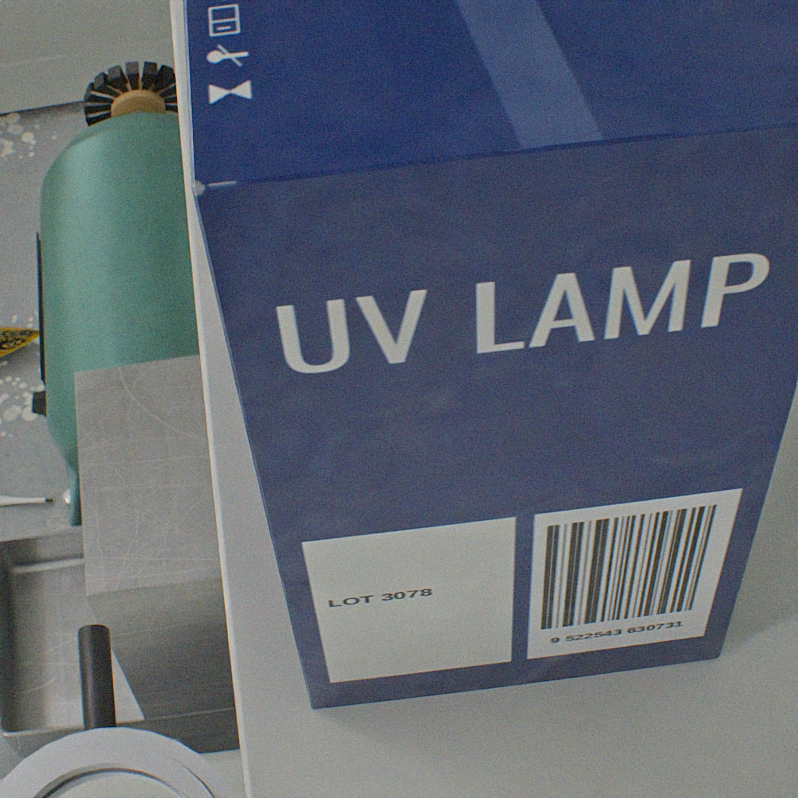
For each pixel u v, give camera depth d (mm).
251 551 445
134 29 1406
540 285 282
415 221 264
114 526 1000
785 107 255
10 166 1448
